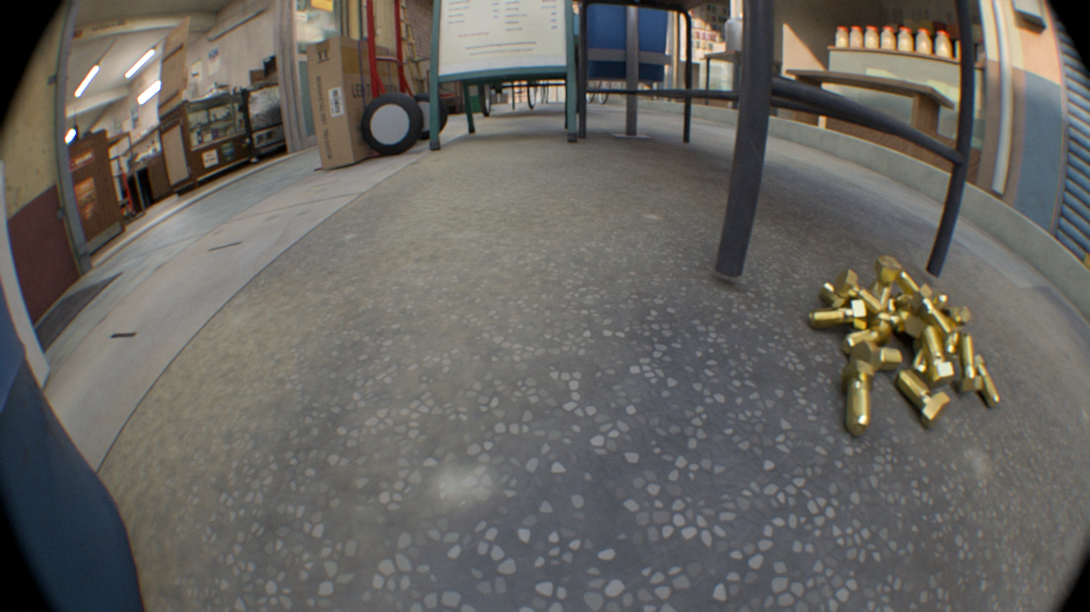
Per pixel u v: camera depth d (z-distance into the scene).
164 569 0.064
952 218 0.220
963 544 0.064
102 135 0.873
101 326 0.233
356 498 0.122
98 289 0.363
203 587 0.068
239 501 0.109
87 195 0.884
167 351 0.196
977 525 0.067
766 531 0.106
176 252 0.451
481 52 0.865
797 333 0.206
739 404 0.161
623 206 0.423
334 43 0.702
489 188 0.514
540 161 0.696
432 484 0.131
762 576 0.091
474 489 0.130
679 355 0.194
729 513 0.115
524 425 0.157
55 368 0.141
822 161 1.108
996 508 0.066
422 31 5.148
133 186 3.034
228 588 0.073
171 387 0.162
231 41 2.867
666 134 1.272
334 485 0.126
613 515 0.120
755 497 0.119
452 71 0.884
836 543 0.094
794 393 0.163
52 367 0.140
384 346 0.206
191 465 0.117
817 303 0.236
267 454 0.133
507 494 0.128
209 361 0.189
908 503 0.096
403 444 0.147
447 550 0.108
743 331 0.210
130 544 0.062
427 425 0.157
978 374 0.134
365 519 0.115
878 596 0.068
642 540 0.110
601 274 0.275
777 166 0.803
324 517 0.112
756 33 0.154
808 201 0.505
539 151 0.819
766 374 0.177
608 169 0.618
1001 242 0.564
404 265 0.300
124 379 0.159
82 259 0.545
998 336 0.179
